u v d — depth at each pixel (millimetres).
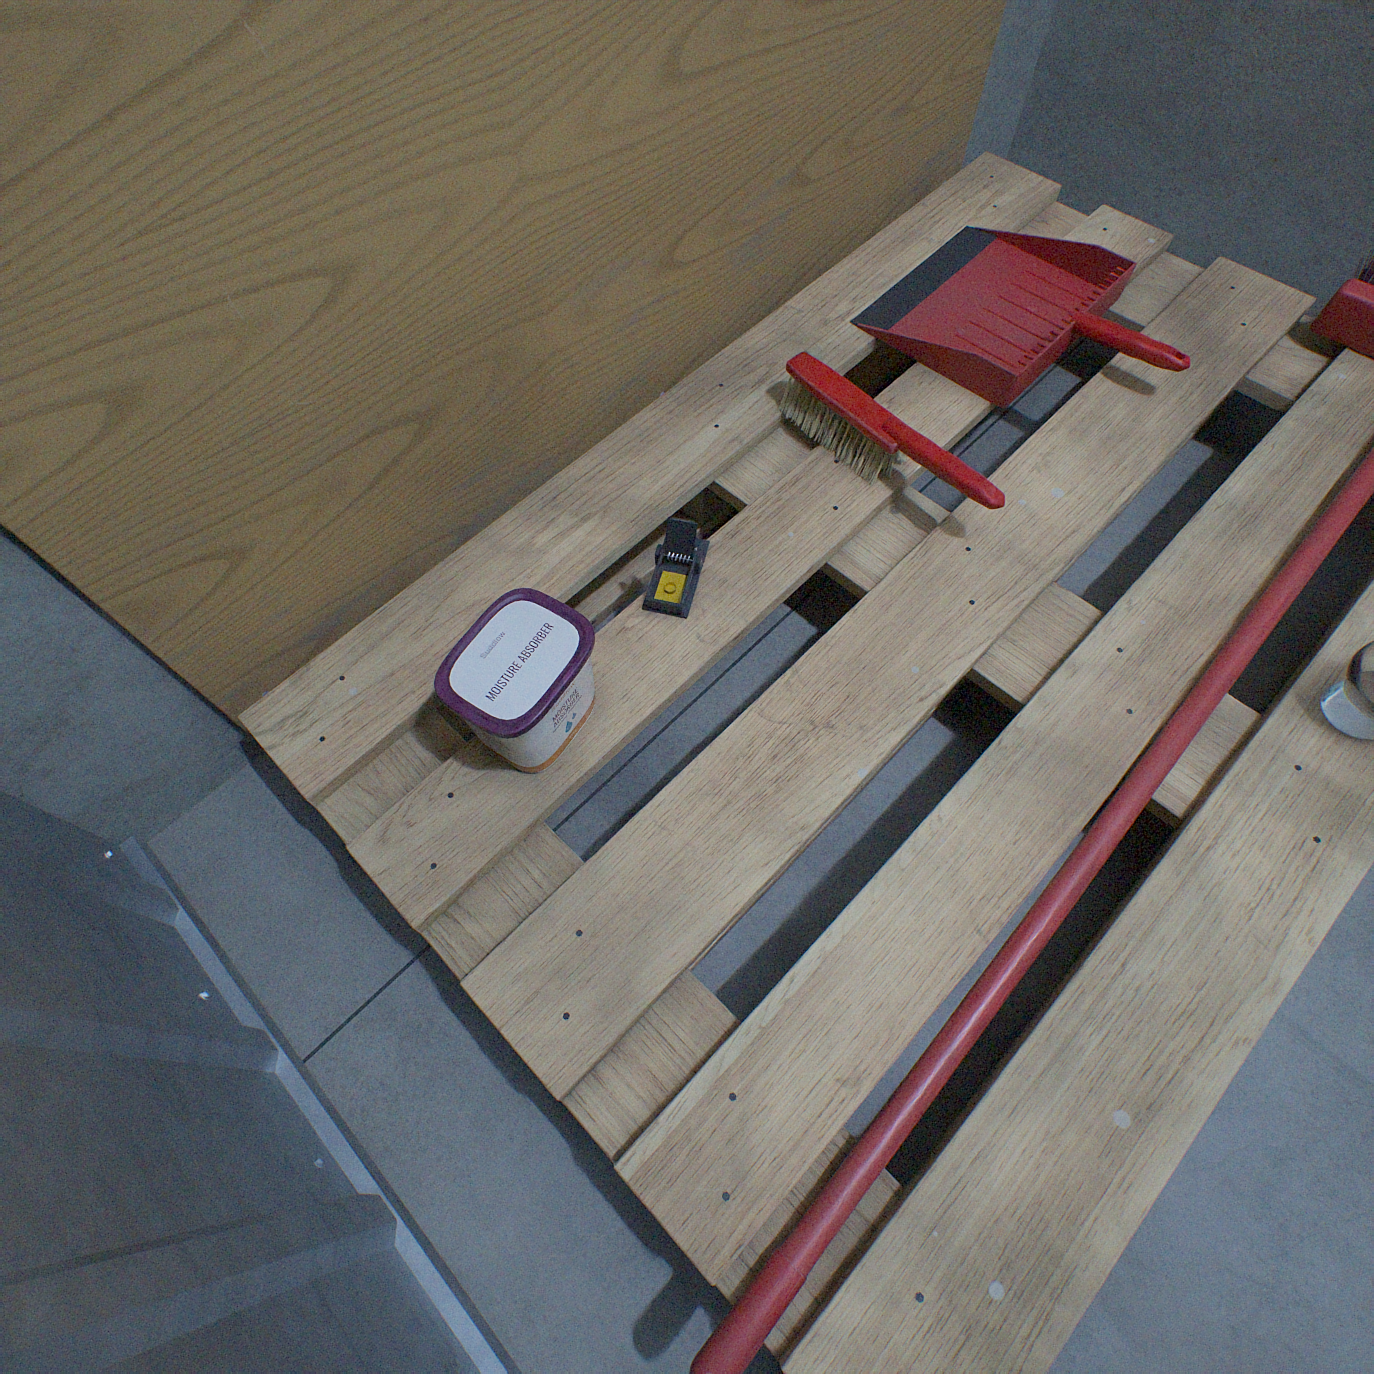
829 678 786
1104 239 1064
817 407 906
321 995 809
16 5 422
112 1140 477
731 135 836
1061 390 1139
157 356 572
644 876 706
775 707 775
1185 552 835
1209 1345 657
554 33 634
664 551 837
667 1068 655
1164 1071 620
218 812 903
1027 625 829
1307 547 800
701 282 948
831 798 731
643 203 808
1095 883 827
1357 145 1026
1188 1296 672
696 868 707
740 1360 549
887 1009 648
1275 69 1034
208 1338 422
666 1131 615
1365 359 946
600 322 869
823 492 891
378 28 544
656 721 932
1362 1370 648
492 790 748
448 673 675
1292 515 851
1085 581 994
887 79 961
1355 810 706
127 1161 474
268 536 734
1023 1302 559
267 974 820
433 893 707
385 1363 540
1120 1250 570
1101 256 991
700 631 817
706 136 812
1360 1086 736
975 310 1008
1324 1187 702
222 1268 450
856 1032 642
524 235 730
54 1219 395
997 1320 555
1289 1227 691
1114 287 960
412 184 627
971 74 1080
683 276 919
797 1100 621
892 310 1012
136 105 479
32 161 462
